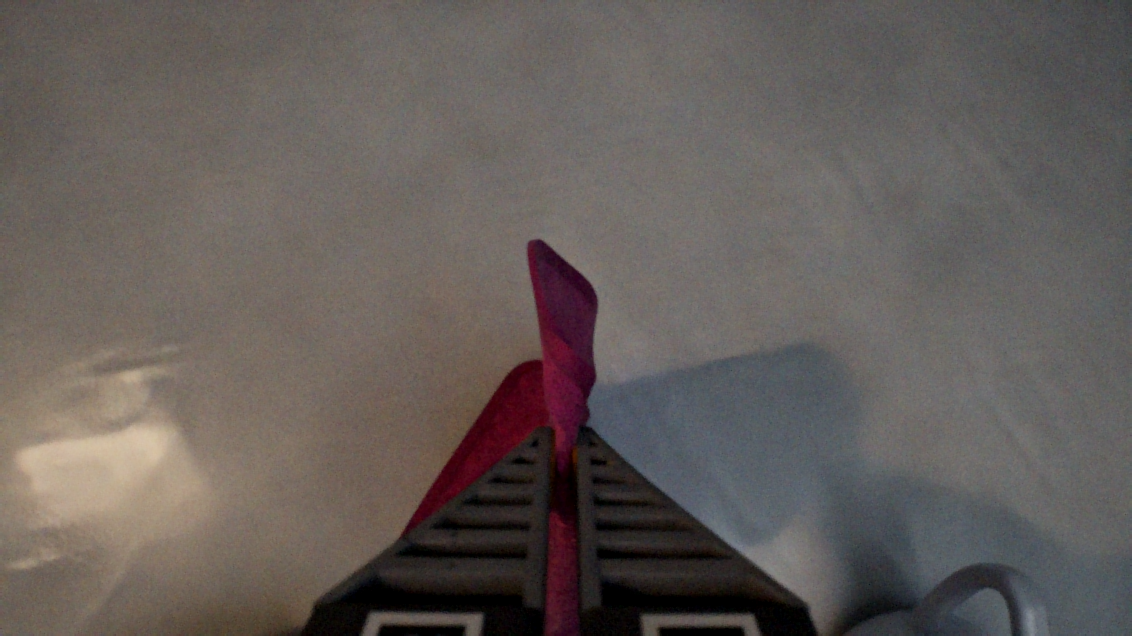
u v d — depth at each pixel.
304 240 0.313
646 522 0.117
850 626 0.292
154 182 0.313
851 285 0.339
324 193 0.321
